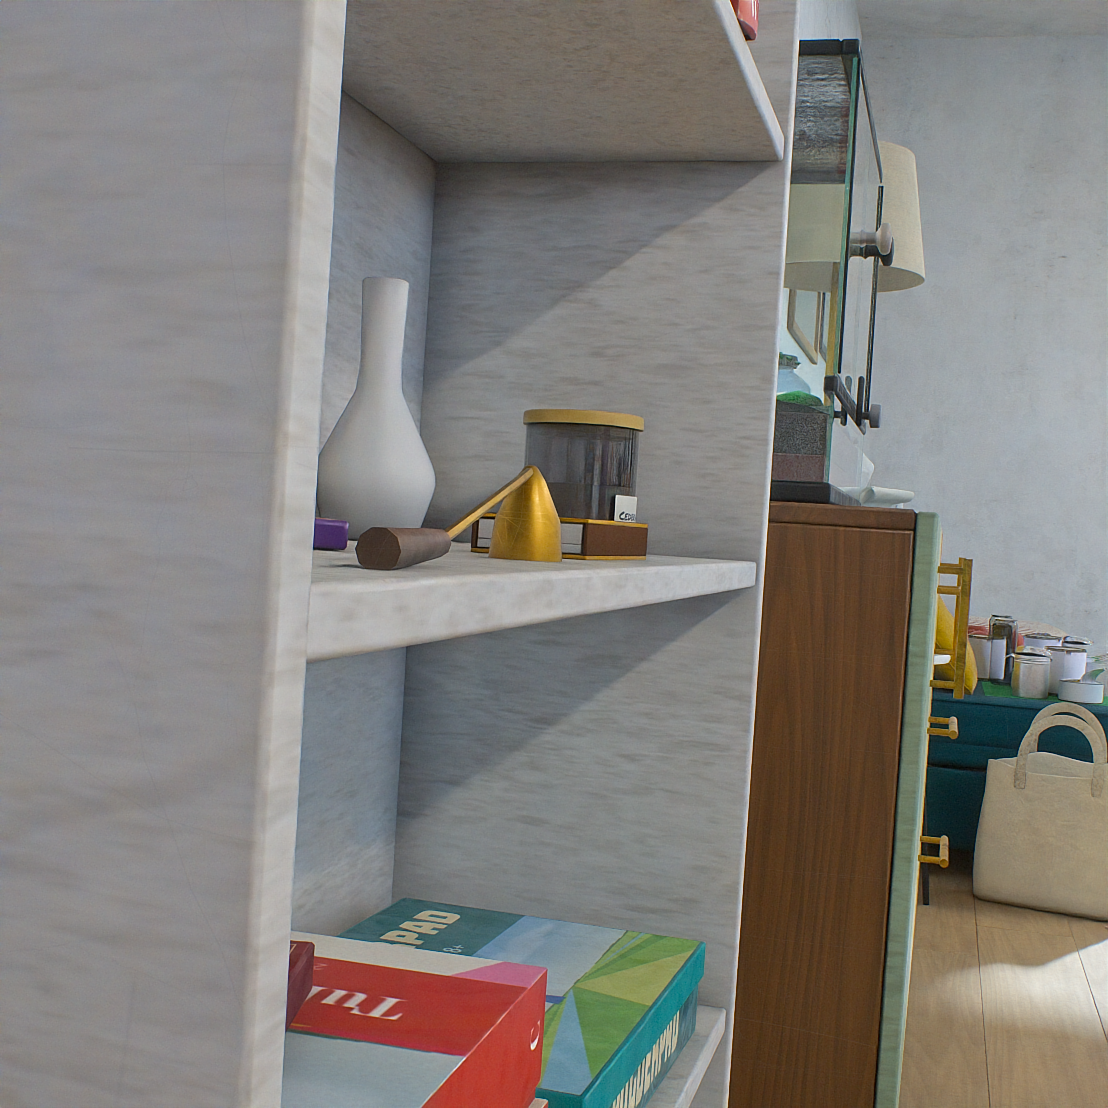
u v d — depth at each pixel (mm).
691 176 1053
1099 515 5073
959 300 5195
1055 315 5108
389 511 853
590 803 1076
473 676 1100
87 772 298
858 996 1199
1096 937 2901
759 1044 1221
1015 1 4810
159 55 293
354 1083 452
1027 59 5127
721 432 1048
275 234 286
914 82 5232
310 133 288
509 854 1093
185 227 291
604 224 1071
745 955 1224
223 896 290
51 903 301
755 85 883
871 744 1196
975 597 5186
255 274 287
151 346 294
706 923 1053
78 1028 299
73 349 298
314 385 298
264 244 287
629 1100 813
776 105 1036
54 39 299
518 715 1091
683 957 957
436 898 1109
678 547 1057
